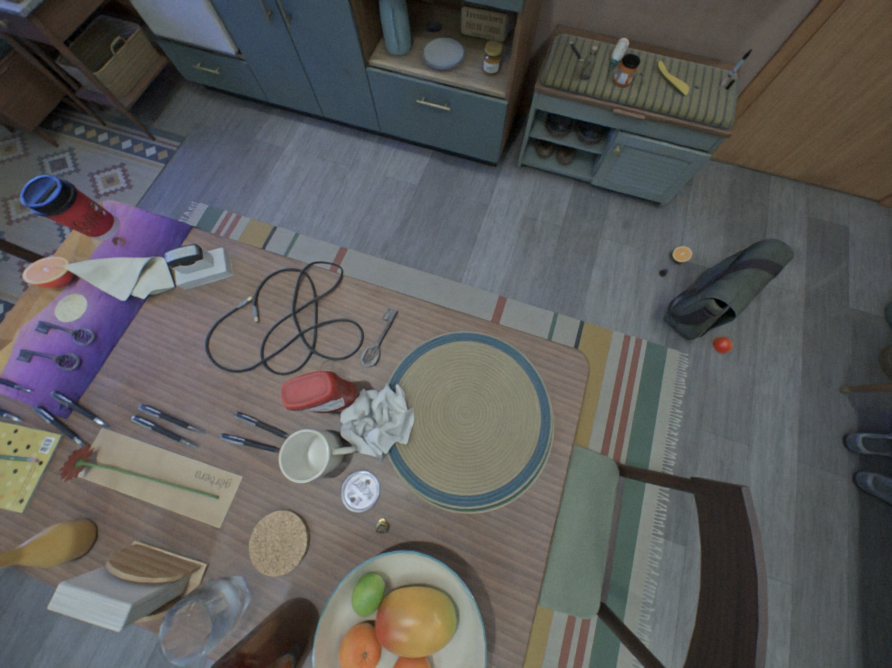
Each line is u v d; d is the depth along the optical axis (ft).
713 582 1.932
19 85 5.122
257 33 4.563
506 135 5.222
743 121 4.966
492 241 5.232
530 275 5.060
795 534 4.047
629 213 5.365
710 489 2.013
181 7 4.536
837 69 4.113
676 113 4.052
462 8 4.306
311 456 2.007
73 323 2.269
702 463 4.283
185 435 2.058
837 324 4.810
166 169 5.667
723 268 4.376
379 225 5.327
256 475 1.990
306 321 2.268
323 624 1.587
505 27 4.369
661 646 3.737
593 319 4.852
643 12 4.209
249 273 2.374
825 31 3.852
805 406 4.481
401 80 4.506
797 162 5.245
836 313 4.858
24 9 4.022
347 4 3.846
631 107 4.152
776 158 5.292
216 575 1.844
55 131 5.900
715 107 4.022
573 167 5.399
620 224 5.308
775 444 4.345
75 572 1.851
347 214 5.389
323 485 1.972
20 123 5.257
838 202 5.404
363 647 1.584
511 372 2.135
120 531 1.908
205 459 2.017
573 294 4.966
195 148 5.792
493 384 2.109
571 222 5.323
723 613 1.819
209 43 4.930
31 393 2.134
